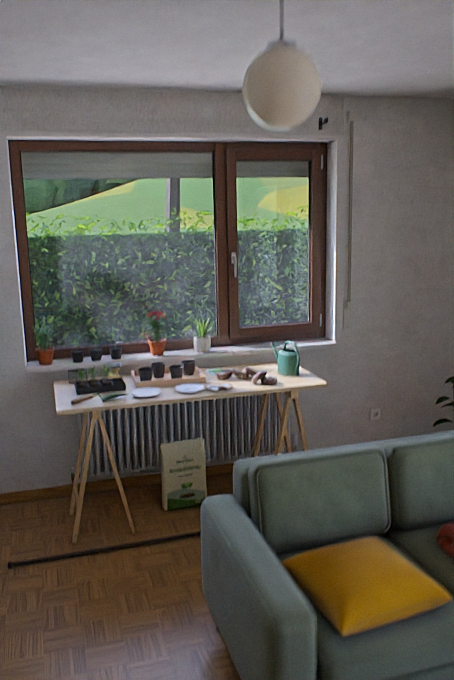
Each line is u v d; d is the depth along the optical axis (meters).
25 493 3.948
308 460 2.517
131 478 4.124
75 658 2.563
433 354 4.606
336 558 2.187
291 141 4.144
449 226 4.445
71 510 3.768
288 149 4.142
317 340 4.399
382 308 4.418
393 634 2.023
